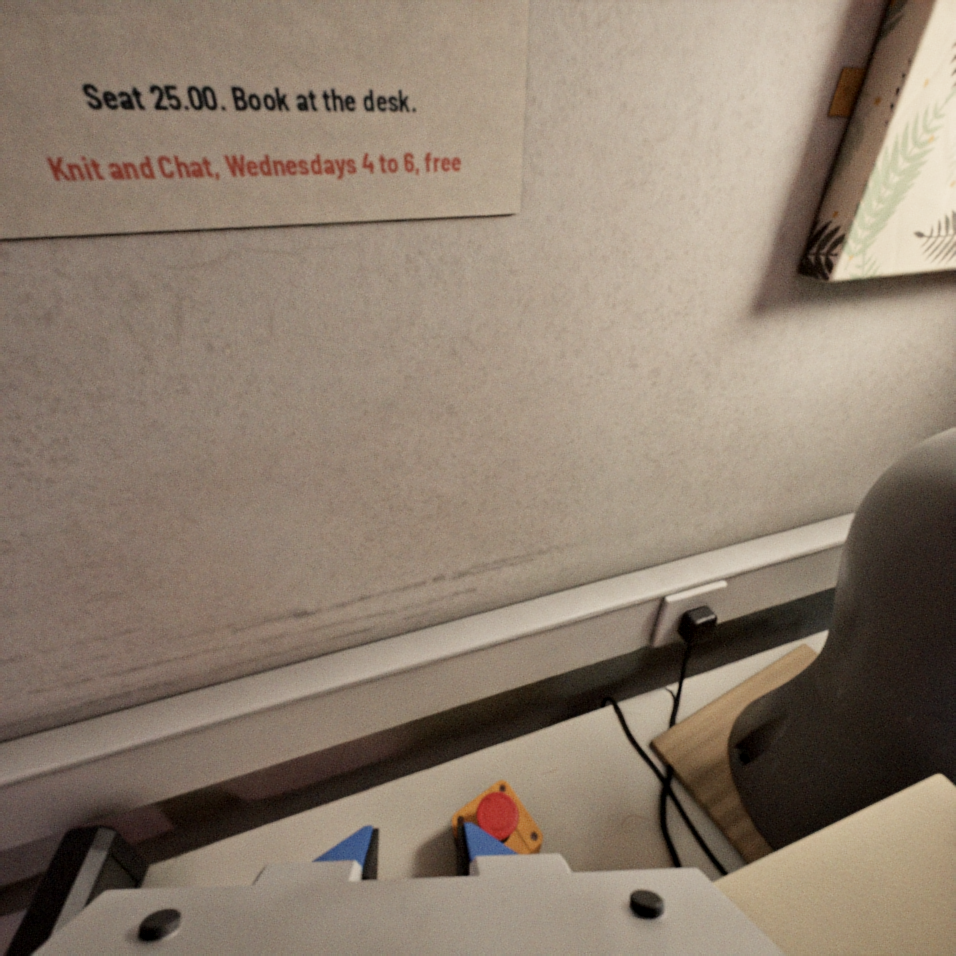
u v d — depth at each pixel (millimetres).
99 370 308
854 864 222
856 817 237
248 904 91
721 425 512
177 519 376
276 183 284
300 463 384
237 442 359
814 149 381
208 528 388
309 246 308
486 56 283
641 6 297
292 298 321
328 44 259
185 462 355
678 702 636
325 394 361
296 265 311
